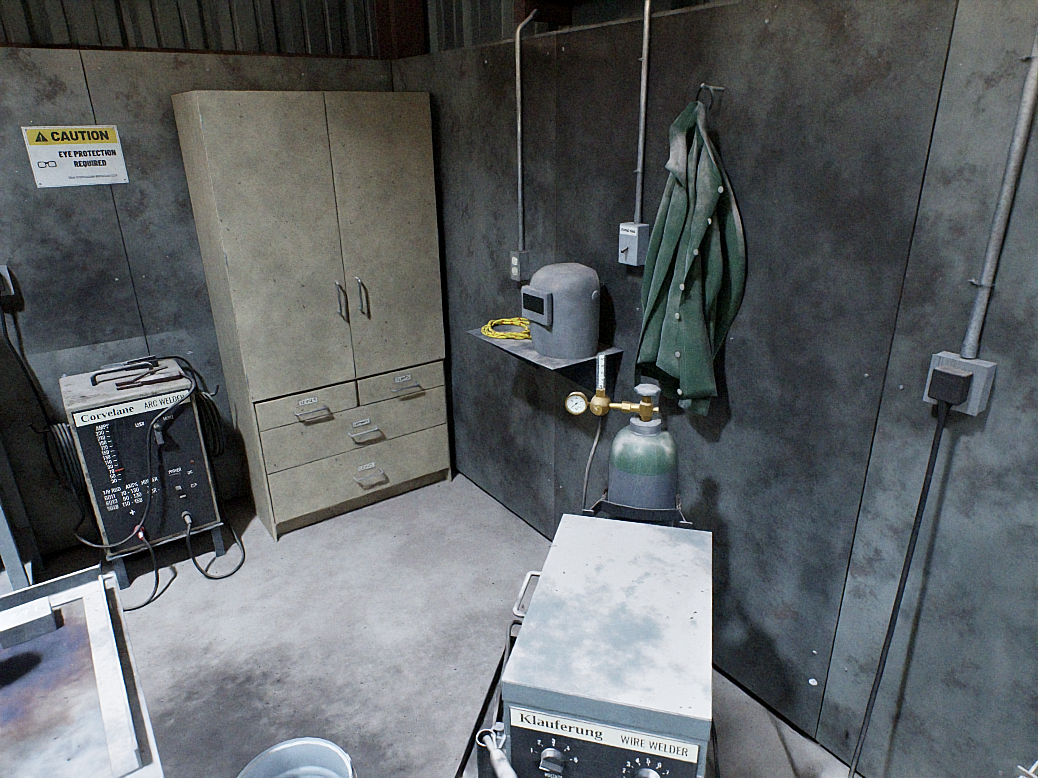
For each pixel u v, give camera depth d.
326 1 3.080
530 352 2.250
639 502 1.730
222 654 2.370
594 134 2.136
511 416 2.946
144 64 2.578
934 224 1.390
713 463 2.040
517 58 2.329
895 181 1.433
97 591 1.312
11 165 2.439
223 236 2.496
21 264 2.540
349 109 2.624
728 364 1.908
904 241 1.446
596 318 2.163
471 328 3.059
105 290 2.721
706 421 2.025
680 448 2.141
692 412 2.063
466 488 3.409
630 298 2.172
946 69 1.310
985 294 1.324
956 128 1.319
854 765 1.643
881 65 1.404
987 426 1.395
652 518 1.726
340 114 2.610
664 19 1.820
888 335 1.519
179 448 2.665
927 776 1.690
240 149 2.444
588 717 1.196
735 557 2.054
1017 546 1.400
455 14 2.993
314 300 2.765
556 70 2.212
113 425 2.504
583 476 2.607
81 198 2.587
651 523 1.751
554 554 1.557
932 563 1.556
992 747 1.539
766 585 1.978
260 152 2.486
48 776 0.945
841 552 1.746
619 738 1.188
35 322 2.618
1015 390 1.338
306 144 2.570
